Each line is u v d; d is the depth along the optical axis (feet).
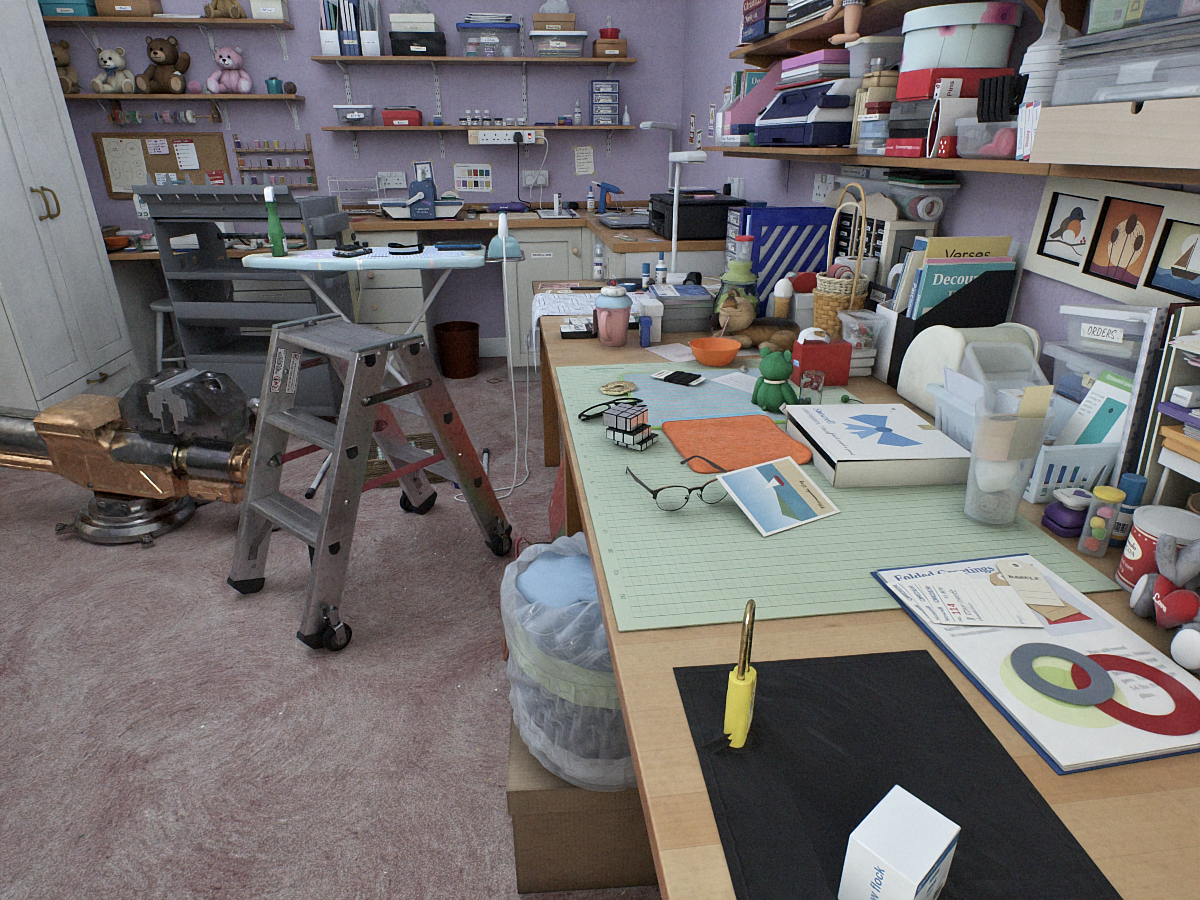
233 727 5.324
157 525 7.885
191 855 4.367
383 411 7.558
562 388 4.940
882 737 2.044
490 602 6.754
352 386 5.716
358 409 5.814
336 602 6.129
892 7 5.044
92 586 7.036
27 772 4.952
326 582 5.996
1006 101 3.641
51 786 4.843
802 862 1.691
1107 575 2.802
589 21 12.366
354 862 4.318
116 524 7.764
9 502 8.704
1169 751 1.980
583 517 3.292
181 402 7.225
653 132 13.211
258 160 12.593
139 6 11.027
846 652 2.389
